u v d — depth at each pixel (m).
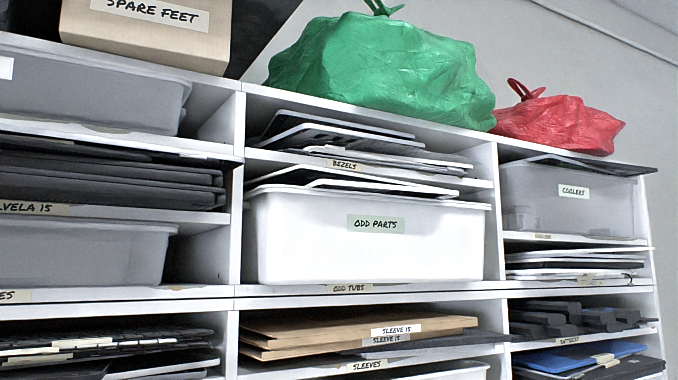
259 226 0.644
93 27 0.543
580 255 0.892
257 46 0.763
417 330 0.713
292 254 0.621
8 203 0.503
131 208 0.565
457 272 0.759
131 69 0.588
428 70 0.756
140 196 0.507
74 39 0.546
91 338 0.513
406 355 0.726
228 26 0.611
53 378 0.451
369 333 0.672
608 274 0.984
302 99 0.708
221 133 0.699
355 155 0.731
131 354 0.572
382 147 0.787
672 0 1.931
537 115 1.047
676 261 1.886
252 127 0.820
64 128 0.540
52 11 0.665
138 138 0.579
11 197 0.500
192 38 0.589
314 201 0.645
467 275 0.769
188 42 0.586
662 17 2.059
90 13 0.544
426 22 1.358
